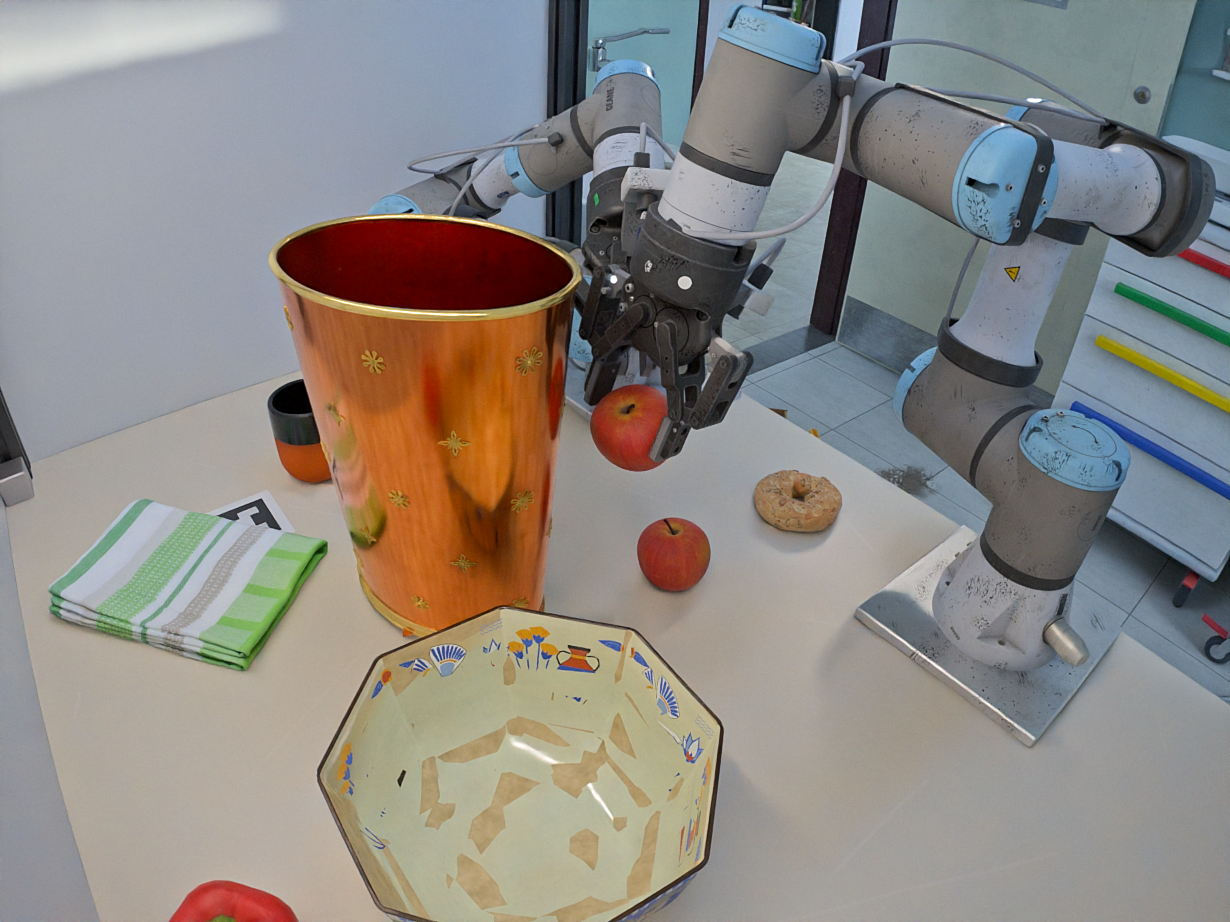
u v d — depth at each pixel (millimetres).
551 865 502
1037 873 501
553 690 570
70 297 797
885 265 2572
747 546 786
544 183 750
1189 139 1644
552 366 506
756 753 592
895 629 681
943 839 528
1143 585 1857
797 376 2653
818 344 2856
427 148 993
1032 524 585
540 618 546
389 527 584
